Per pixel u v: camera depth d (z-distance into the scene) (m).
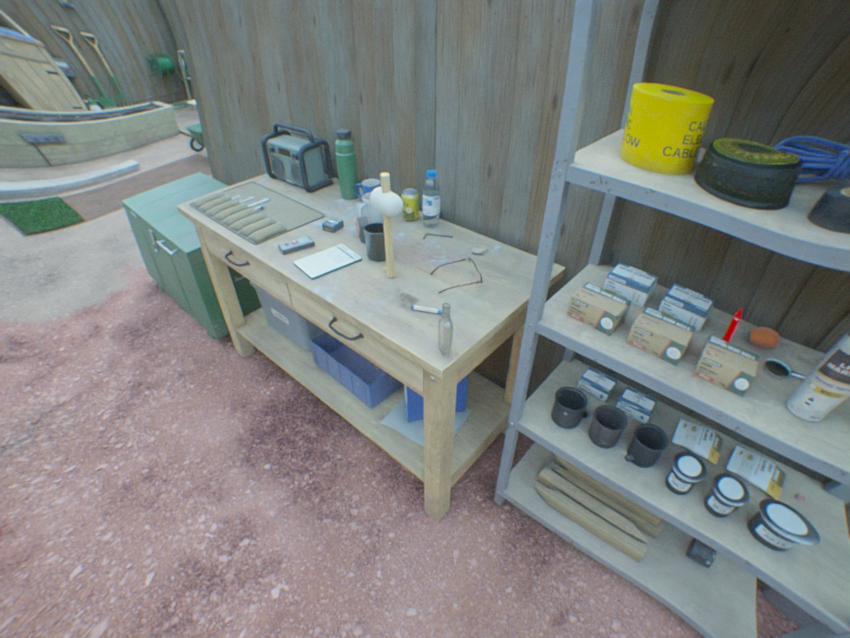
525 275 1.459
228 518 1.680
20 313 2.676
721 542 1.093
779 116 0.944
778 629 1.418
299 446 1.963
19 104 6.174
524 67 1.294
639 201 0.845
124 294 2.852
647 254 1.320
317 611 1.422
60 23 6.246
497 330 1.277
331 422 2.067
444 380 1.215
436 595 1.480
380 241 1.461
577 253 1.484
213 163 3.002
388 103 1.716
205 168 4.663
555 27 1.172
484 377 2.127
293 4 1.780
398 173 1.858
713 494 1.136
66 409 2.071
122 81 6.782
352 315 1.284
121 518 1.646
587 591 1.478
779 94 0.929
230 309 2.198
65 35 6.286
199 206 1.846
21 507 1.708
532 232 1.558
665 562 1.442
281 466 1.881
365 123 1.849
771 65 0.917
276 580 1.500
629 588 1.477
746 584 1.390
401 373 1.340
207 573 1.501
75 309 2.714
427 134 1.658
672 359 1.036
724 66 0.962
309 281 1.419
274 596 1.450
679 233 1.230
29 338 2.489
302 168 1.874
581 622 1.394
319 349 1.946
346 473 1.861
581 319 1.161
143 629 1.378
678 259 1.268
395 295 1.364
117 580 1.482
